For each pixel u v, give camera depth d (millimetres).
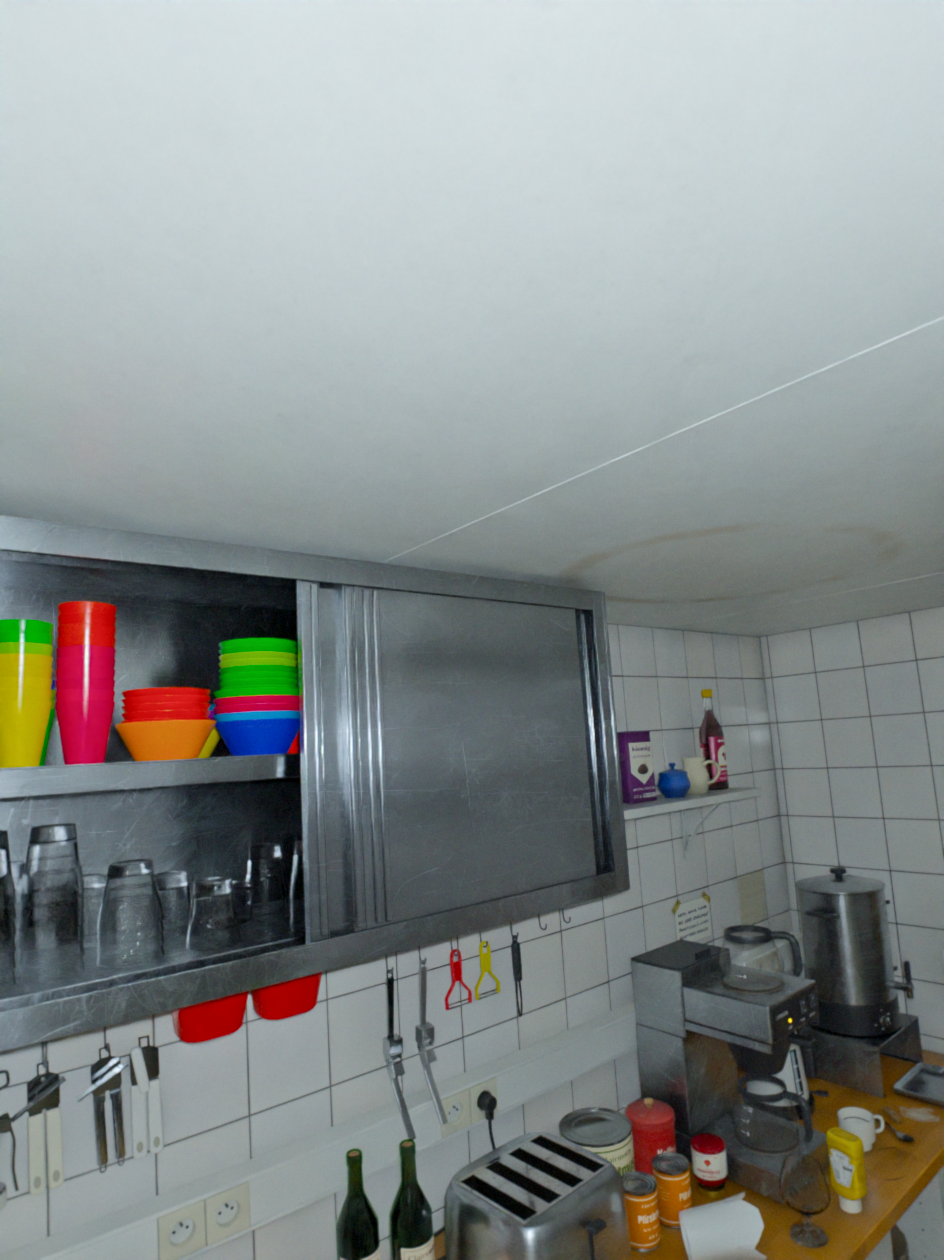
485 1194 1292
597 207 438
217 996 911
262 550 1048
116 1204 1097
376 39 321
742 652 2504
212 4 300
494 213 438
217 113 354
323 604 1122
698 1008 1611
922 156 406
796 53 338
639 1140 1560
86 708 947
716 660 2393
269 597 1326
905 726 2190
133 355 567
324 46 323
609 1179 1278
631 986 1901
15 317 506
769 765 2503
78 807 1155
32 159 372
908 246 487
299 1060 1319
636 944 1938
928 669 2148
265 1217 1186
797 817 2444
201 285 488
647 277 510
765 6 314
